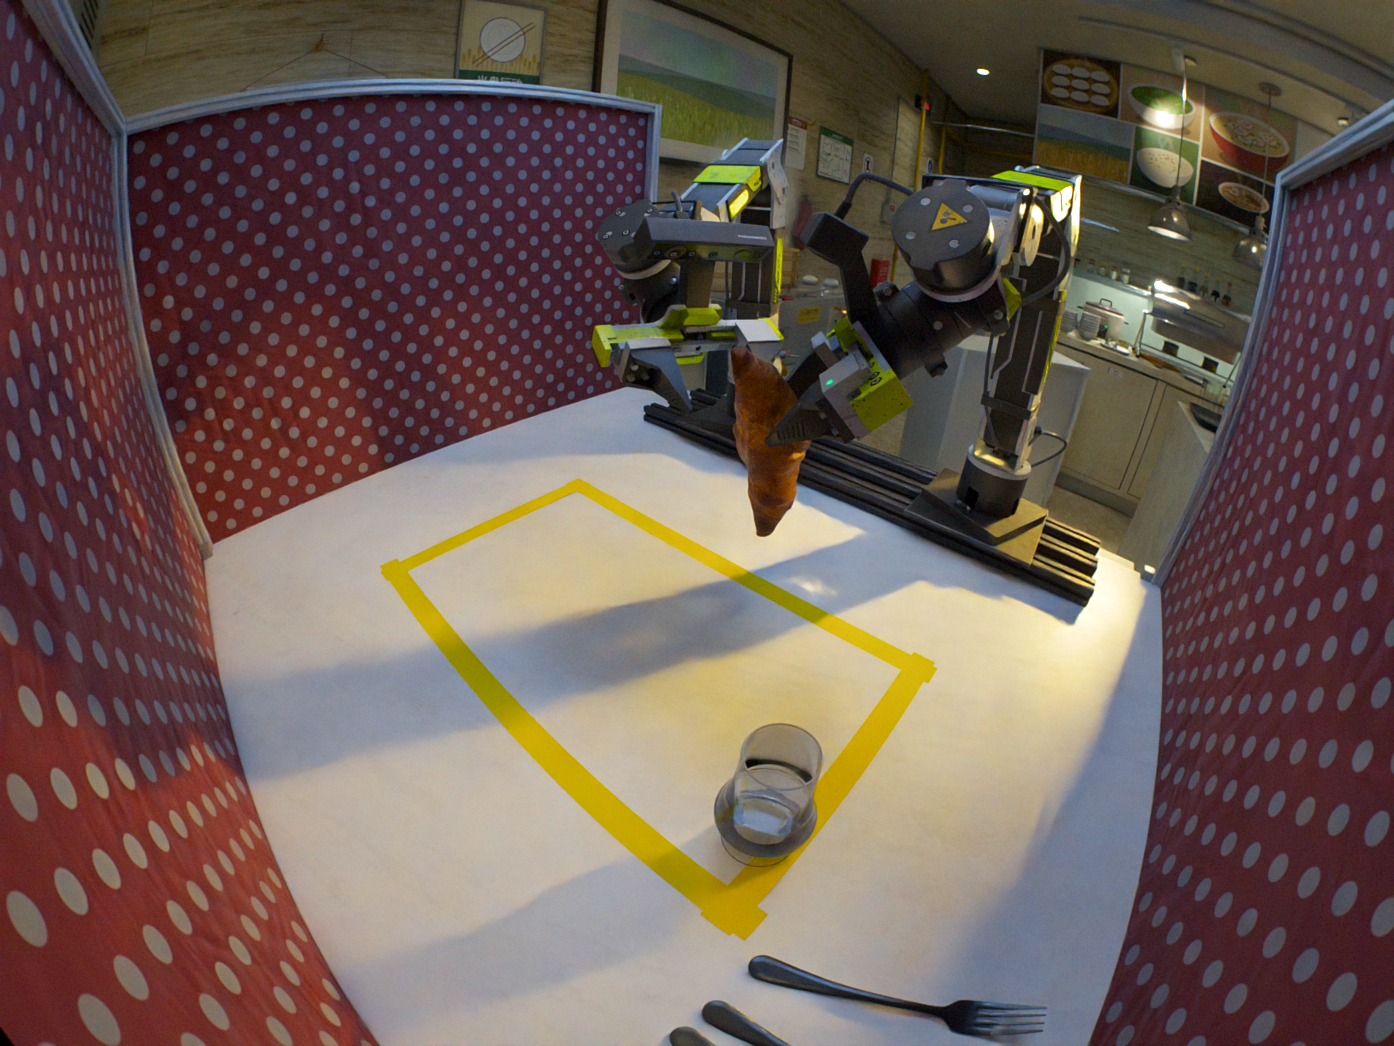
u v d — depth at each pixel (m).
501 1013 0.200
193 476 0.498
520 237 0.800
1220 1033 0.076
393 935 0.227
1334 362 0.227
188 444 0.479
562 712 0.425
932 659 0.503
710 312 0.462
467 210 0.702
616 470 0.811
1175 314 1.941
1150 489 1.234
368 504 0.679
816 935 0.269
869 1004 0.222
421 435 0.806
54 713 0.080
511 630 0.503
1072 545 0.679
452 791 0.340
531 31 1.178
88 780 0.085
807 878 0.308
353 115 0.482
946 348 0.343
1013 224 0.271
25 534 0.095
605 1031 0.202
